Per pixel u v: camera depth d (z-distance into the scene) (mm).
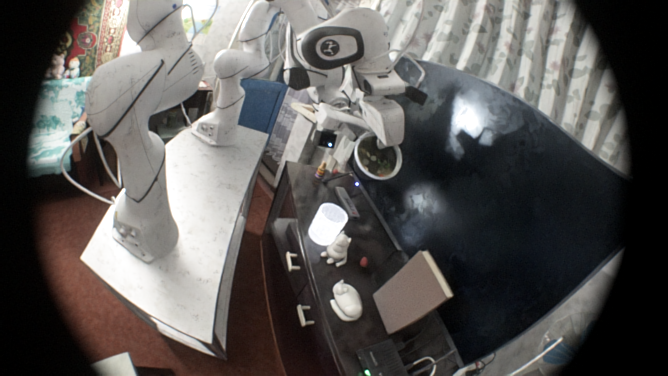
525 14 264
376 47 309
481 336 223
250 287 1001
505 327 177
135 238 243
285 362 522
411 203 565
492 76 578
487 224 337
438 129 513
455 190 438
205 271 333
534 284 163
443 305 371
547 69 309
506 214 295
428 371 260
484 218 348
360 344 331
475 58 588
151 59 134
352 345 325
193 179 531
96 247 149
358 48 298
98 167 647
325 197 781
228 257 953
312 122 1464
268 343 741
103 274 129
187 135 700
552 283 117
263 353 673
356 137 495
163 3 93
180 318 211
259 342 724
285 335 559
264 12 526
